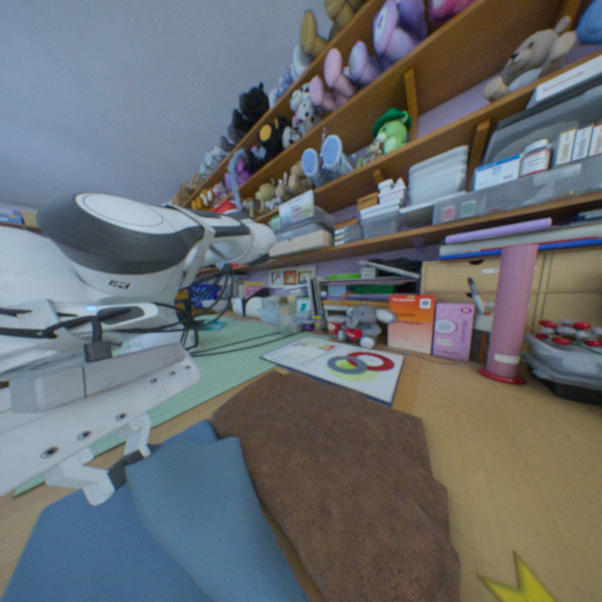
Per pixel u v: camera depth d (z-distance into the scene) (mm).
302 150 742
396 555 98
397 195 512
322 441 164
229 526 110
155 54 781
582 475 154
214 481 132
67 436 114
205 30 713
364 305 513
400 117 541
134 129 1137
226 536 106
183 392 293
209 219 232
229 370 369
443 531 116
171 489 123
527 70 367
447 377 322
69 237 124
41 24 686
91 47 753
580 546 113
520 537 117
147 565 109
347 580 95
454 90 528
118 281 168
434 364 376
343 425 191
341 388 270
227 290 1479
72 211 122
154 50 768
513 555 110
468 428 207
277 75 870
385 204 531
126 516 133
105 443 197
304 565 103
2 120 1055
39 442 105
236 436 180
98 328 122
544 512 130
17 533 126
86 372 105
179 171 1546
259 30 717
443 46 430
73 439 115
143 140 1221
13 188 1724
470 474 157
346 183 630
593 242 285
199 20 687
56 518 133
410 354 430
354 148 739
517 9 375
